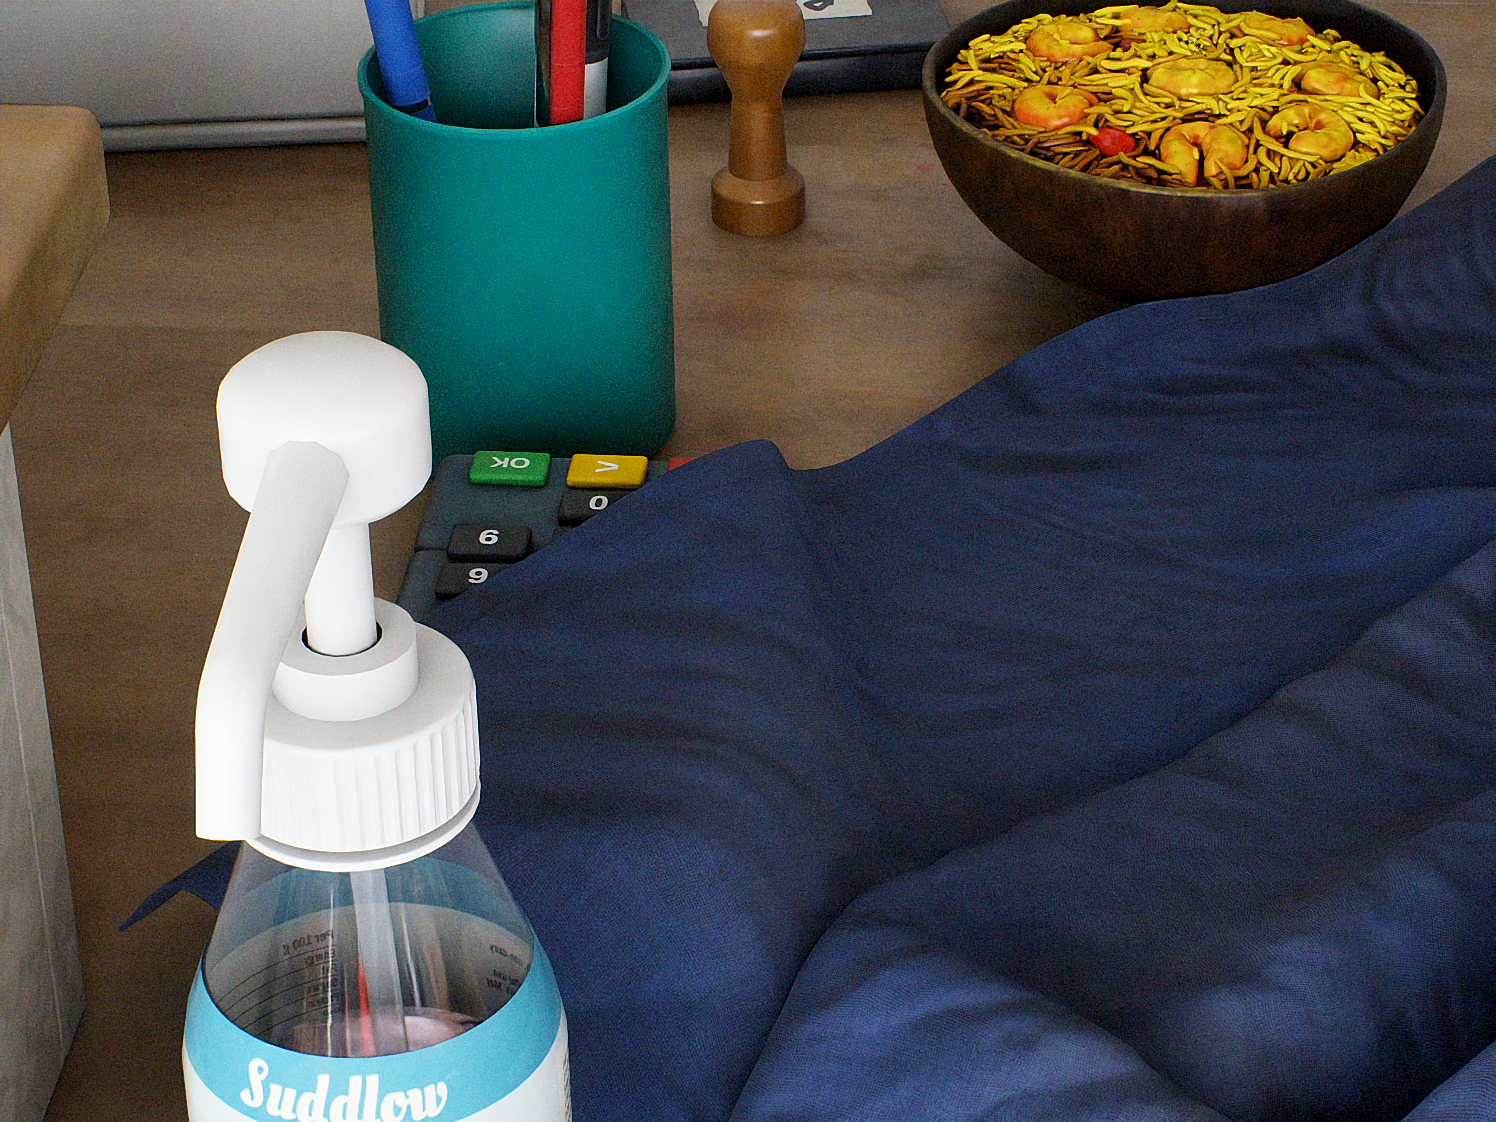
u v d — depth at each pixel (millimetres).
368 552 562
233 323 985
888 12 1106
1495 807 730
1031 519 895
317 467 533
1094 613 862
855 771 784
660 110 884
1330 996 688
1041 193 937
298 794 565
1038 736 820
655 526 817
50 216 647
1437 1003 702
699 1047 701
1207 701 827
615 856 708
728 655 778
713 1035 702
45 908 716
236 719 493
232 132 1067
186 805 807
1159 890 739
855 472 902
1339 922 699
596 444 907
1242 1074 676
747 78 1000
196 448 932
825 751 777
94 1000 752
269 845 574
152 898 723
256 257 1016
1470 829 723
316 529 524
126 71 1056
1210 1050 678
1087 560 880
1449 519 872
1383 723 802
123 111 1062
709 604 795
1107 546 885
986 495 904
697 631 785
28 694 699
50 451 932
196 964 761
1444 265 974
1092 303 988
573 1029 700
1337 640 848
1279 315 958
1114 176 936
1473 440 923
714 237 1022
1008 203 948
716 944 706
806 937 718
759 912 712
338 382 543
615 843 709
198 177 1057
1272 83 969
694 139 1072
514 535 821
